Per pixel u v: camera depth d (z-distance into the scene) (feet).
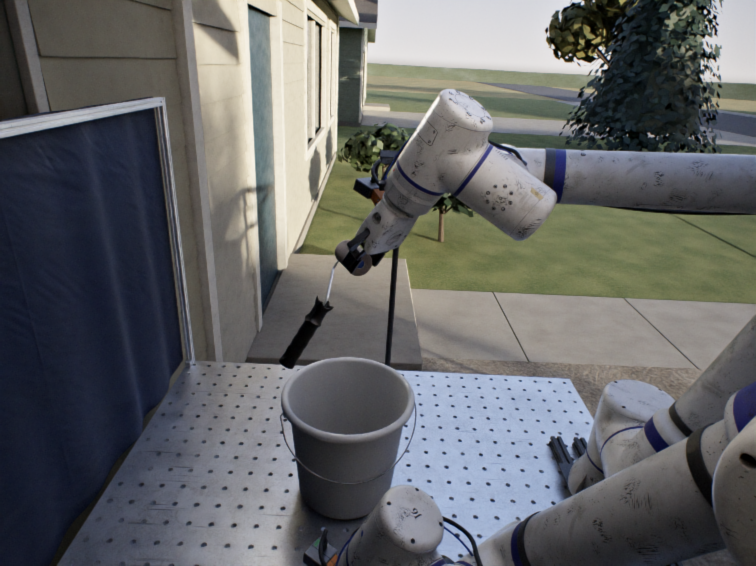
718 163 2.708
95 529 3.545
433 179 2.617
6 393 2.824
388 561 2.223
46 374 3.159
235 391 5.076
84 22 3.990
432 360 11.169
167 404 4.834
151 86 5.252
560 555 1.968
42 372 3.122
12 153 2.759
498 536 2.419
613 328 13.035
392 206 2.851
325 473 3.481
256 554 3.434
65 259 3.319
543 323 13.083
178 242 4.903
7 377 2.829
